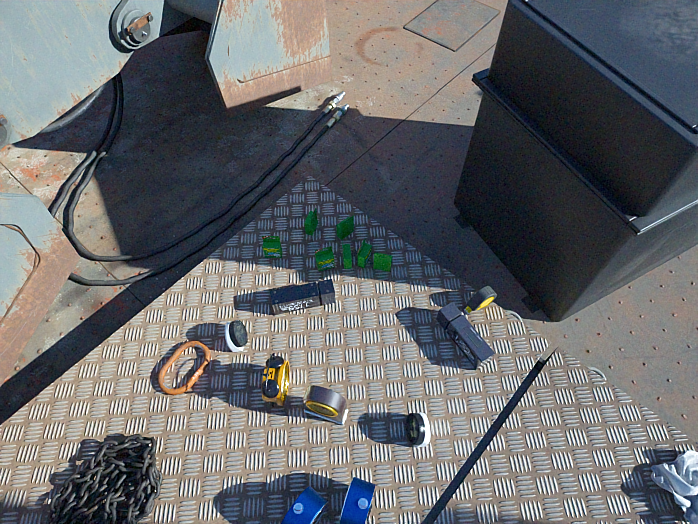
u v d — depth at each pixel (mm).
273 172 1983
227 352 1432
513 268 1686
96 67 1506
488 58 2370
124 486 1241
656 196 1069
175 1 1559
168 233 1824
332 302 1506
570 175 1262
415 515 1201
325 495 1226
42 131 1491
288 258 1605
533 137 1296
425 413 1333
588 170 1201
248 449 1287
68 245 1389
